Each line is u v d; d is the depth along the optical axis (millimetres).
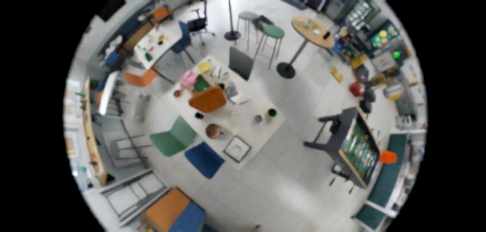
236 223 1375
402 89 1147
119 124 1435
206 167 917
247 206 1455
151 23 1716
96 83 1026
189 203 1280
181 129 1213
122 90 1724
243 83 1012
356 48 1479
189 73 997
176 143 1094
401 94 1522
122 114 1623
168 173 1495
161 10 1371
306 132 1694
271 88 1800
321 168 1590
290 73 1841
